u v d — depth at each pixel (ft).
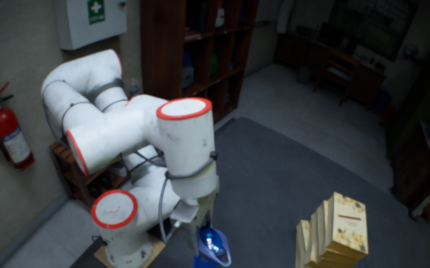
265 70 12.747
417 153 6.506
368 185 3.559
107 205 1.801
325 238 2.002
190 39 4.647
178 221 1.270
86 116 1.082
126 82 5.450
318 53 11.333
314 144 8.669
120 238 1.829
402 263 2.748
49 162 4.676
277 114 9.582
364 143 9.539
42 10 2.487
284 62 14.469
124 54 4.823
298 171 3.454
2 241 4.281
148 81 5.767
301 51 12.371
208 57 5.741
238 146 3.593
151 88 5.898
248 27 6.390
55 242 5.077
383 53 10.802
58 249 4.993
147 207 1.904
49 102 1.372
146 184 1.956
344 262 2.003
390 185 8.077
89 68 1.694
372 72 10.321
